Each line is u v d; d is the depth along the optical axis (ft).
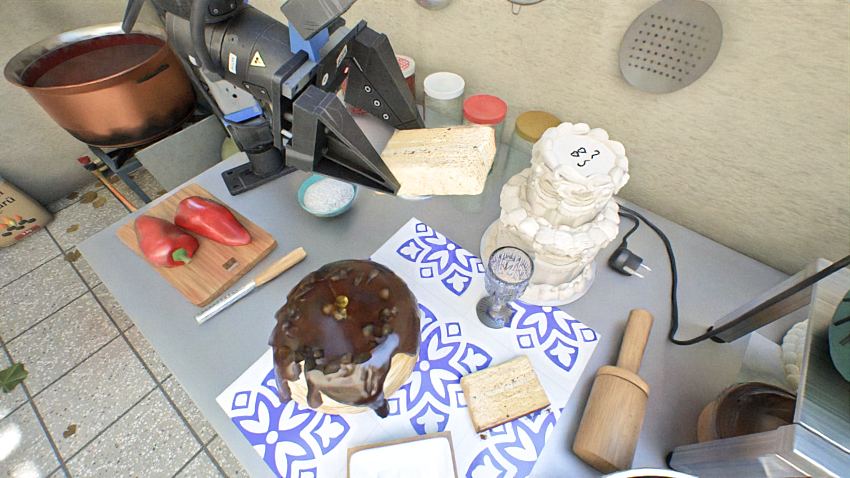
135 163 4.427
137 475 3.395
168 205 2.143
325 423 1.455
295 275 1.896
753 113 1.595
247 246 1.953
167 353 1.639
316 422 1.457
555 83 2.100
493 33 2.148
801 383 0.970
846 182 1.542
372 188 0.963
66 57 4.500
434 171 0.909
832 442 0.879
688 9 1.439
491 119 2.024
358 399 1.320
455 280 1.873
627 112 1.943
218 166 2.439
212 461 3.469
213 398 1.517
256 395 1.521
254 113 1.957
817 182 1.607
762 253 1.964
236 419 1.464
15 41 4.504
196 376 1.573
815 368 0.987
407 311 1.474
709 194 1.943
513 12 1.873
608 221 1.529
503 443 1.411
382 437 1.424
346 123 0.809
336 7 0.678
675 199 2.085
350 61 0.972
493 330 1.702
